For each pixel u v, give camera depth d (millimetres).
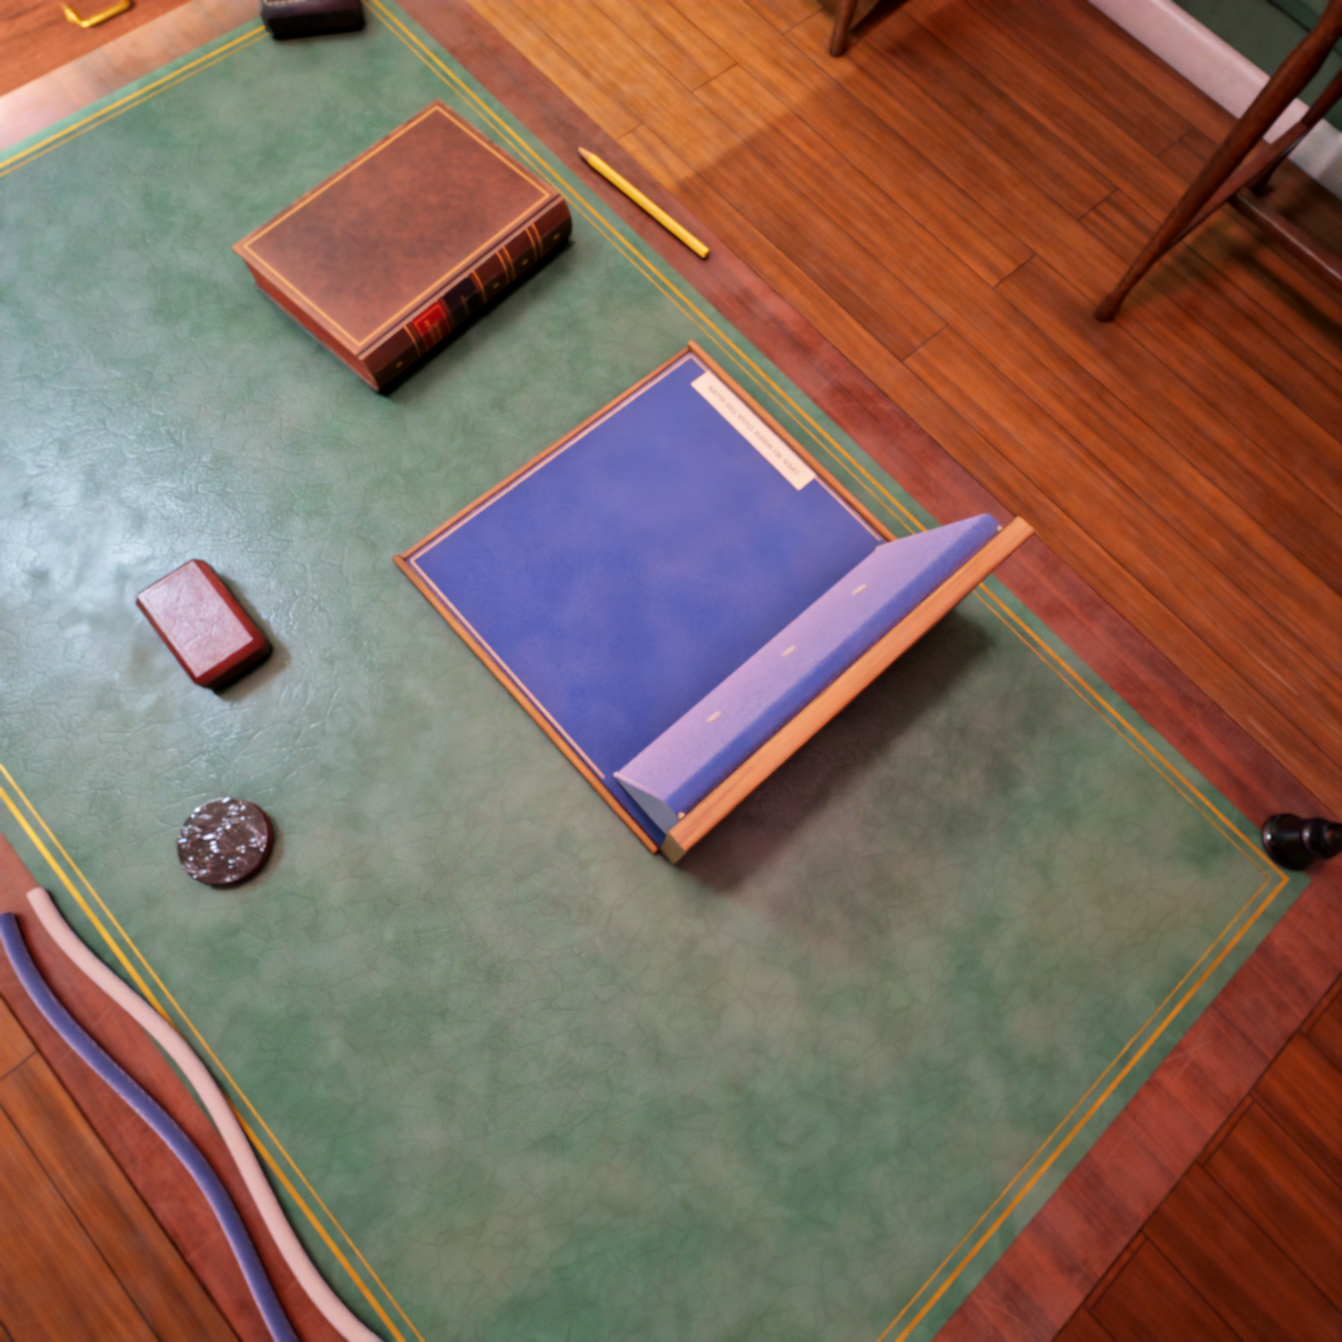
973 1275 523
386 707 598
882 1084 550
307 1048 534
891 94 1800
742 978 563
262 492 637
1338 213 1790
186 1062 519
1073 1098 556
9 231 685
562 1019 549
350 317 635
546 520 637
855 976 568
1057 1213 537
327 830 572
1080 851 602
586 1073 541
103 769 573
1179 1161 550
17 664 589
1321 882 608
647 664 611
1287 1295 1214
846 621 522
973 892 589
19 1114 1173
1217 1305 1205
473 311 678
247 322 676
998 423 1590
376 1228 510
